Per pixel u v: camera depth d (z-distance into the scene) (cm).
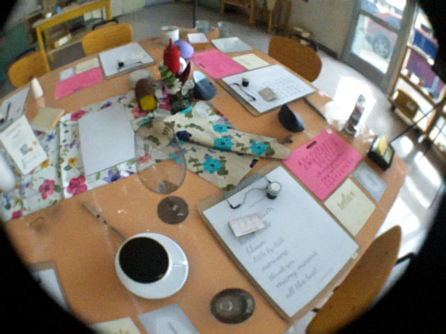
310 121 68.7
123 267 28.4
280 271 34.5
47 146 54.3
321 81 245.1
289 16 358.3
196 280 33.6
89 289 27.8
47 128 58.7
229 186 49.6
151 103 66.4
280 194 48.2
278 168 53.8
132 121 64.8
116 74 85.5
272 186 45.7
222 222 42.9
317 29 318.9
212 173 52.6
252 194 48.2
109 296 28.0
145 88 68.0
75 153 53.7
